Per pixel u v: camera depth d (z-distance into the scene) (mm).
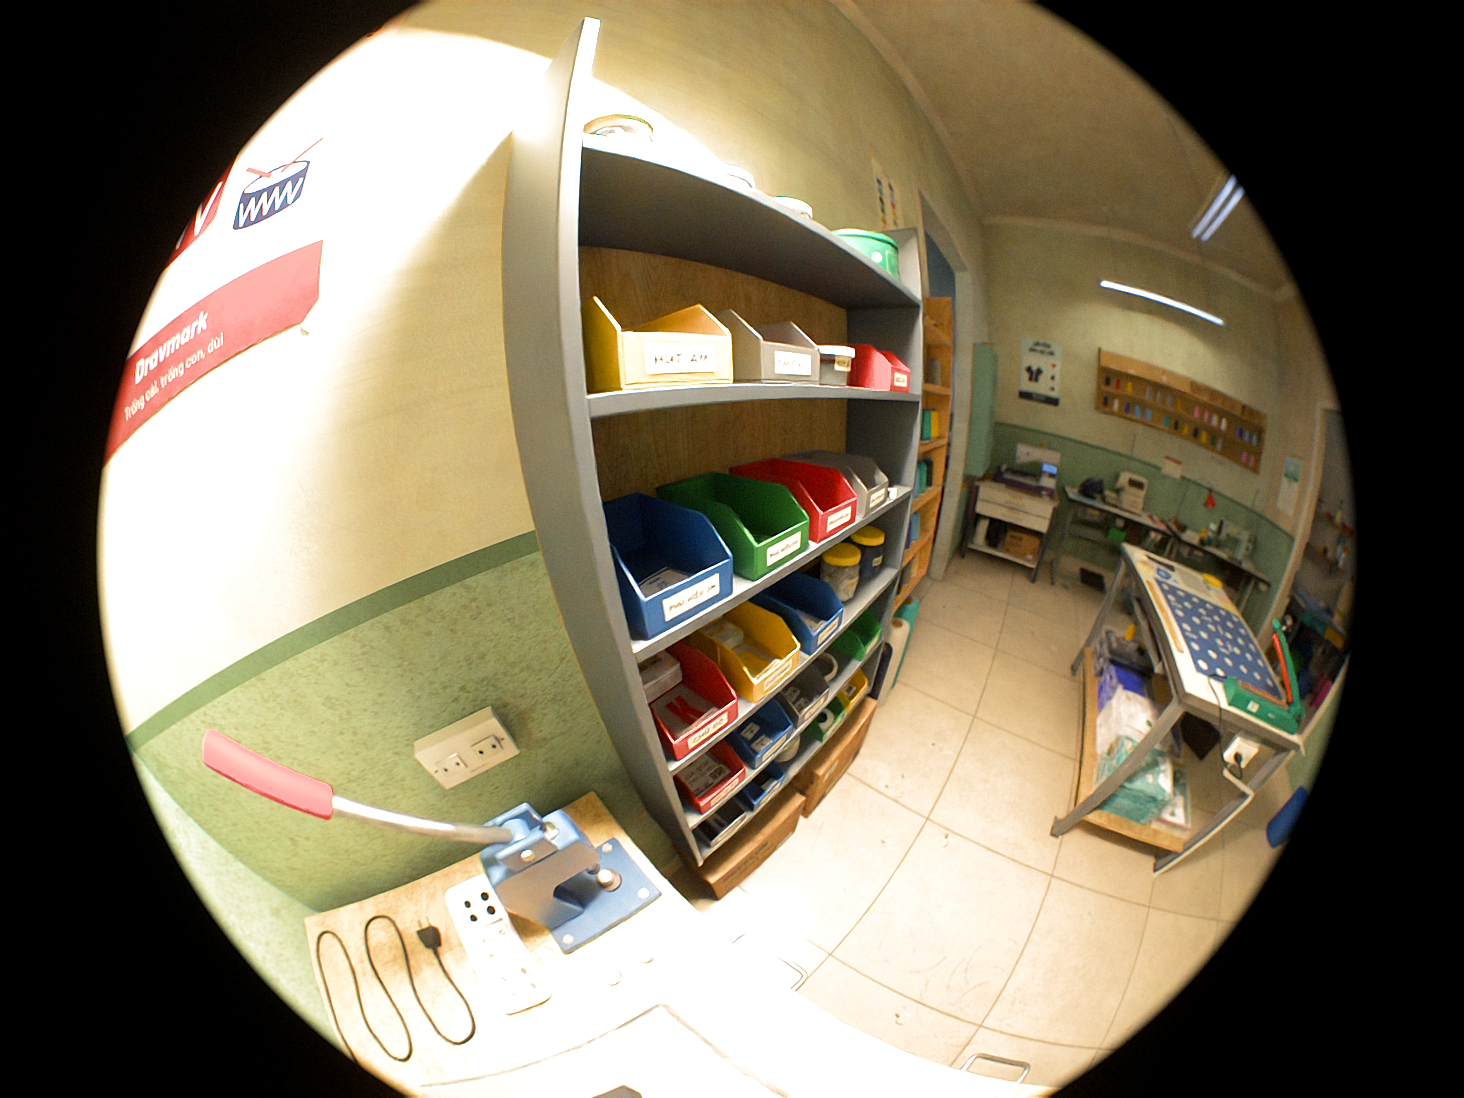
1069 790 786
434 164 113
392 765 251
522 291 188
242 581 109
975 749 1130
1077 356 1691
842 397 375
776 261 358
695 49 159
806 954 562
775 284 457
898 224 690
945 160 933
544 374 191
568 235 135
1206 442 914
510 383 267
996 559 2608
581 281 278
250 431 94
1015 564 2501
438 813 300
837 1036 114
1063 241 1257
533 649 378
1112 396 1568
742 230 267
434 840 293
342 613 204
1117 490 1786
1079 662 1313
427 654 281
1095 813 546
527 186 142
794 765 709
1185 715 640
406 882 244
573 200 125
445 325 212
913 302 479
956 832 833
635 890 301
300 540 161
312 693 176
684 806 468
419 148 88
